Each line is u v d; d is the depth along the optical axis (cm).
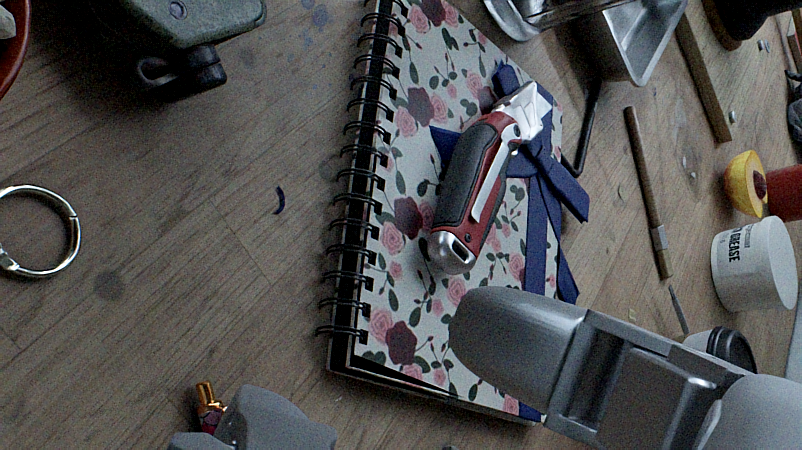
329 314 36.5
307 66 37.4
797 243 118.2
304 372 34.6
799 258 117.9
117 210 27.8
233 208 32.5
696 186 83.5
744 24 91.8
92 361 26.2
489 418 46.3
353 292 36.6
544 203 52.8
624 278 65.2
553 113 55.8
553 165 53.9
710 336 54.0
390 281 38.6
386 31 41.4
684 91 84.7
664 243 71.5
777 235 84.4
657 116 76.8
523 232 50.1
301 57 37.1
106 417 26.3
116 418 26.6
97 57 27.8
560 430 16.9
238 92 33.5
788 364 105.1
